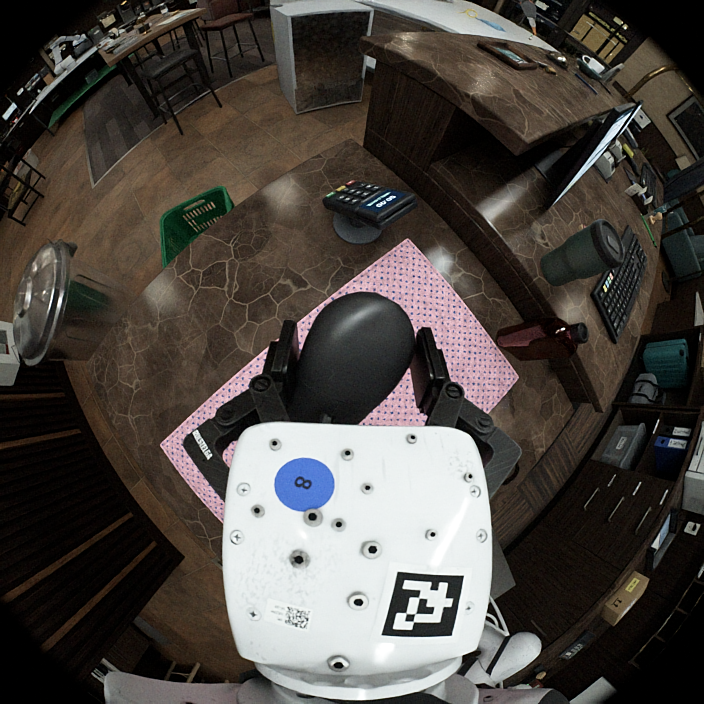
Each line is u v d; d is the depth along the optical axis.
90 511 0.783
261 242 0.510
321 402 0.159
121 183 1.294
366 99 1.452
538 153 0.473
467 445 0.102
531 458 0.512
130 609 0.519
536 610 0.649
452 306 0.519
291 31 0.678
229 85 1.413
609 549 0.612
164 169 1.321
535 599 0.718
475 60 0.257
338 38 0.806
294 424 0.106
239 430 0.123
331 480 0.088
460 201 0.458
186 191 1.318
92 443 1.104
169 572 0.939
